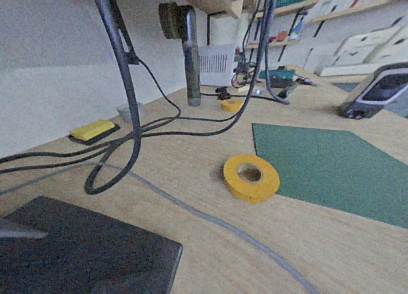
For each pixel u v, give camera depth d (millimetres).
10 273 67
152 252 84
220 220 102
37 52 192
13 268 67
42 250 74
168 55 417
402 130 203
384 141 184
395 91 203
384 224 103
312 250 89
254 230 99
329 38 1275
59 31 204
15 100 186
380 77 211
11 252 65
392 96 206
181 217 109
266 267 83
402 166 145
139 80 342
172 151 184
